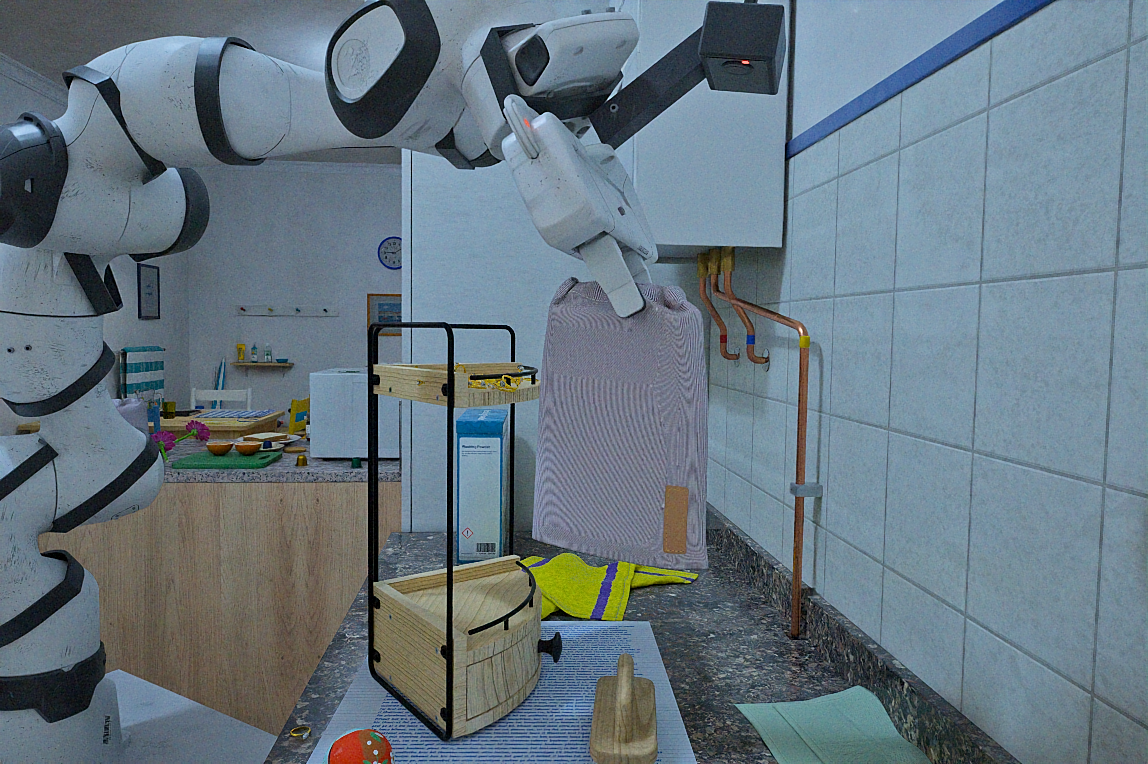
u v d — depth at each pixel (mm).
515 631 798
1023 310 619
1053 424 584
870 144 880
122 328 5337
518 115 421
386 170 6517
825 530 993
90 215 707
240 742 938
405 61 509
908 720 754
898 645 809
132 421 2108
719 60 465
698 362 490
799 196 1089
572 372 518
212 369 6509
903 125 807
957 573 706
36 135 667
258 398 6557
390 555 1360
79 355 801
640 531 513
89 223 710
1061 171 578
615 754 657
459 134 589
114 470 851
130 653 2078
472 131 597
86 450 828
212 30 3599
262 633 2106
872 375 870
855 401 912
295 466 2162
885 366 841
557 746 742
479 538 1315
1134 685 508
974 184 685
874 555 862
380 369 854
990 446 659
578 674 898
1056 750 578
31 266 758
